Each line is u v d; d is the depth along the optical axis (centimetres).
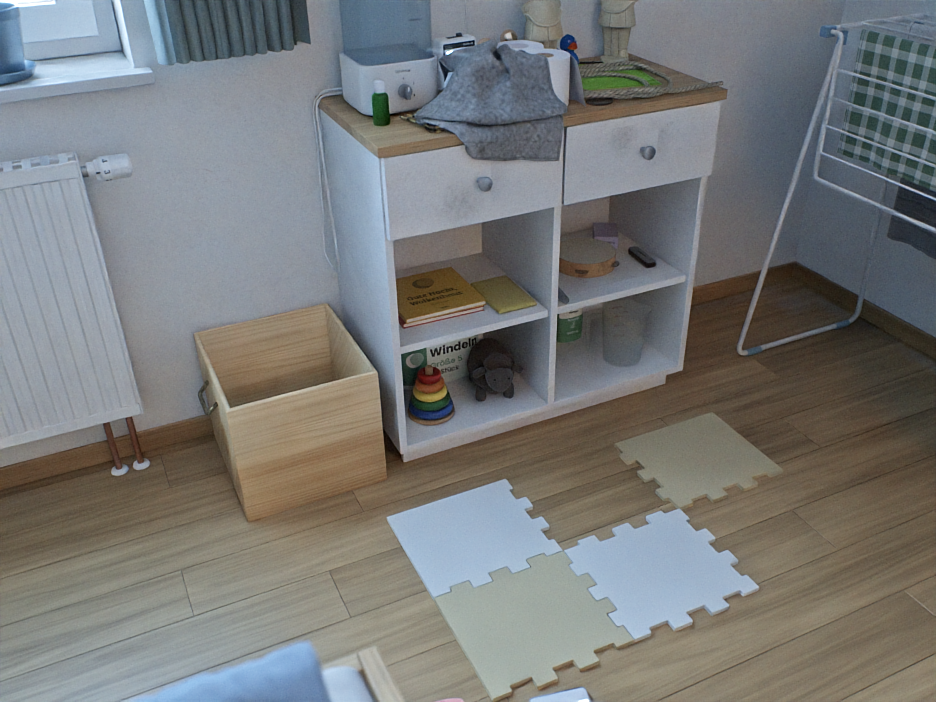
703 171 204.3
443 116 172.6
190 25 167.3
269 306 217.5
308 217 210.9
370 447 202.9
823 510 198.1
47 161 174.3
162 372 213.6
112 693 160.4
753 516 196.8
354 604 177.2
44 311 185.8
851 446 217.3
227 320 214.4
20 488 209.3
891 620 171.4
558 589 178.3
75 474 213.4
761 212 274.6
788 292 285.2
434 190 176.6
